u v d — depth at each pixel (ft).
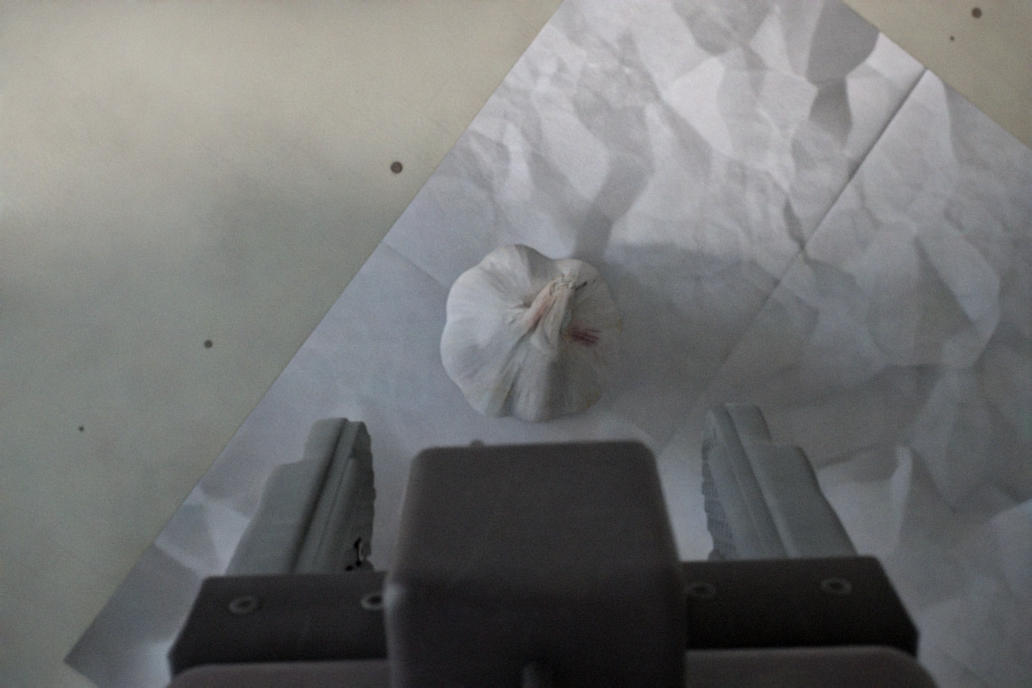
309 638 0.496
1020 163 1.243
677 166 1.187
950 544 1.204
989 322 1.226
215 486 1.101
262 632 0.502
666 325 1.175
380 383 1.130
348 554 0.710
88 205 1.102
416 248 1.143
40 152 1.099
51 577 1.076
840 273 1.206
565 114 1.174
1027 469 1.222
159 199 1.112
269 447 1.111
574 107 1.176
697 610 0.502
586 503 0.447
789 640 0.482
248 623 0.509
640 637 0.403
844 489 1.191
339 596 0.526
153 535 1.091
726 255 1.189
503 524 0.435
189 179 1.117
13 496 1.076
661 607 0.399
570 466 0.478
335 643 0.491
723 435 0.745
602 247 1.171
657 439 1.166
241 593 0.532
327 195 1.135
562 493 0.456
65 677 1.072
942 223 1.226
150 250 1.107
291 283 1.125
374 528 1.120
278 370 1.118
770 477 0.681
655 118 1.187
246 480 1.106
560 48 1.178
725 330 1.184
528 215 1.162
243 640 0.497
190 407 1.104
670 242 1.181
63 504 1.082
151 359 1.101
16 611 1.070
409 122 1.151
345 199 1.137
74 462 1.085
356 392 1.126
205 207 1.117
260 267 1.121
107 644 1.078
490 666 0.408
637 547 0.414
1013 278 1.233
